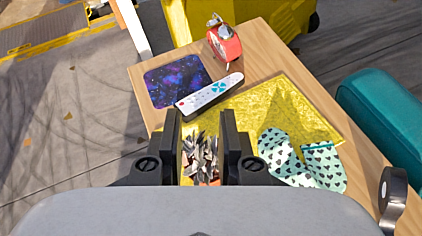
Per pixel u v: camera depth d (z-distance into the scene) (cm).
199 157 57.2
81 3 303.2
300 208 8.8
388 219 55.1
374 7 236.1
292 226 8.2
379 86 80.6
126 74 234.1
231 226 8.1
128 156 190.2
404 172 53.5
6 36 288.9
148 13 277.1
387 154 76.1
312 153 65.8
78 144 201.6
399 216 53.2
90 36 269.9
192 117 75.8
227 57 79.7
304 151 66.2
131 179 11.8
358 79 83.2
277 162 65.2
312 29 223.2
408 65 198.7
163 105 81.2
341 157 65.4
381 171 62.4
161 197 9.0
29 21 298.2
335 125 70.2
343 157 65.4
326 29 229.9
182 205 8.7
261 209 8.7
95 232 7.9
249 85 81.1
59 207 8.7
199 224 8.1
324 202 9.0
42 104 228.9
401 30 217.7
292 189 9.4
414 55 202.8
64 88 235.5
